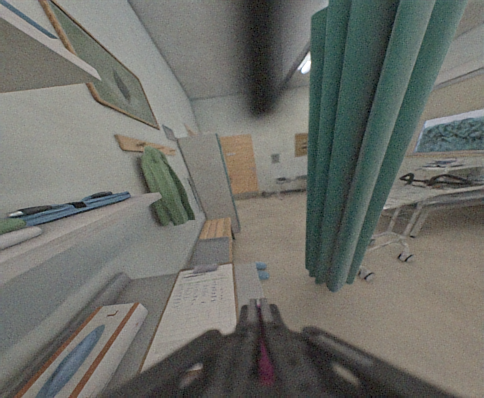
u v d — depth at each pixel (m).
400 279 1.126
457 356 0.702
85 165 0.504
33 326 0.312
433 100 2.417
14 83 0.249
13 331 0.286
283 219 2.424
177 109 1.841
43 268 0.346
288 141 3.428
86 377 0.256
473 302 0.915
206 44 1.624
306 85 2.929
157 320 0.387
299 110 3.134
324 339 0.066
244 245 1.829
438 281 1.074
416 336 0.791
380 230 1.785
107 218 0.220
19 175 0.342
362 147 0.473
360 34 0.383
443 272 1.139
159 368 0.057
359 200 0.544
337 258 0.762
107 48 0.760
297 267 1.371
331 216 0.692
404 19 0.304
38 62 0.213
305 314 0.966
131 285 0.520
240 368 0.050
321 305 1.010
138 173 0.781
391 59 0.338
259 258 1.559
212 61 1.906
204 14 1.297
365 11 0.363
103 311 0.378
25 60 0.207
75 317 0.385
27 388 0.251
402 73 0.351
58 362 0.282
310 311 0.981
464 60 2.015
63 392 0.241
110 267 0.510
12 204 0.321
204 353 0.065
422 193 0.976
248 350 0.058
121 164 0.672
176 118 1.709
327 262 0.877
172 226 1.022
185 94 2.590
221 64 1.986
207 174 1.716
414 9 0.296
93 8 0.723
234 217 2.044
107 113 0.658
